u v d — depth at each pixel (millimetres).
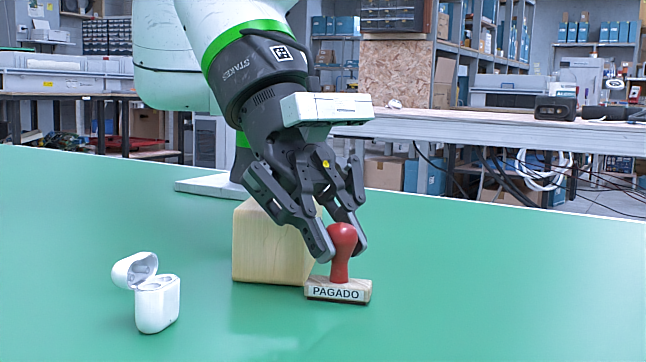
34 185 1080
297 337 470
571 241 820
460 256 723
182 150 4751
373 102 4214
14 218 825
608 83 6049
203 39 610
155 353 433
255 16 601
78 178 1174
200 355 433
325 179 579
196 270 628
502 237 827
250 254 583
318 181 573
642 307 570
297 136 588
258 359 430
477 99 4210
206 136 4646
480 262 700
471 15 4902
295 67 588
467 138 1917
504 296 585
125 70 4378
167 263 648
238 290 572
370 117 565
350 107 551
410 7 3846
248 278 587
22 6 7124
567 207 5011
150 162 1445
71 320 486
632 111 2115
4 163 1334
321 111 528
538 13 12169
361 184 600
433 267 673
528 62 6681
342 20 12067
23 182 1106
